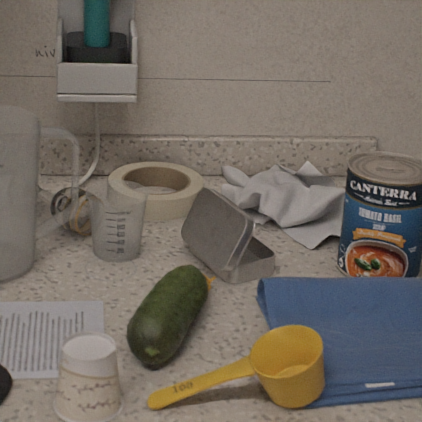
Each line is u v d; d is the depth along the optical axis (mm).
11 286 985
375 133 1279
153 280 1011
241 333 931
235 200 1147
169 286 907
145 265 1039
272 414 822
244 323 947
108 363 787
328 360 886
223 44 1206
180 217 1144
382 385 856
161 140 1229
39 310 946
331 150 1262
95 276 1012
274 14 1198
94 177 1234
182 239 1097
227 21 1195
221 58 1213
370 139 1265
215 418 813
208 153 1244
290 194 1146
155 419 807
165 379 858
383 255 1007
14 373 852
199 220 1046
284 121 1258
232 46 1208
